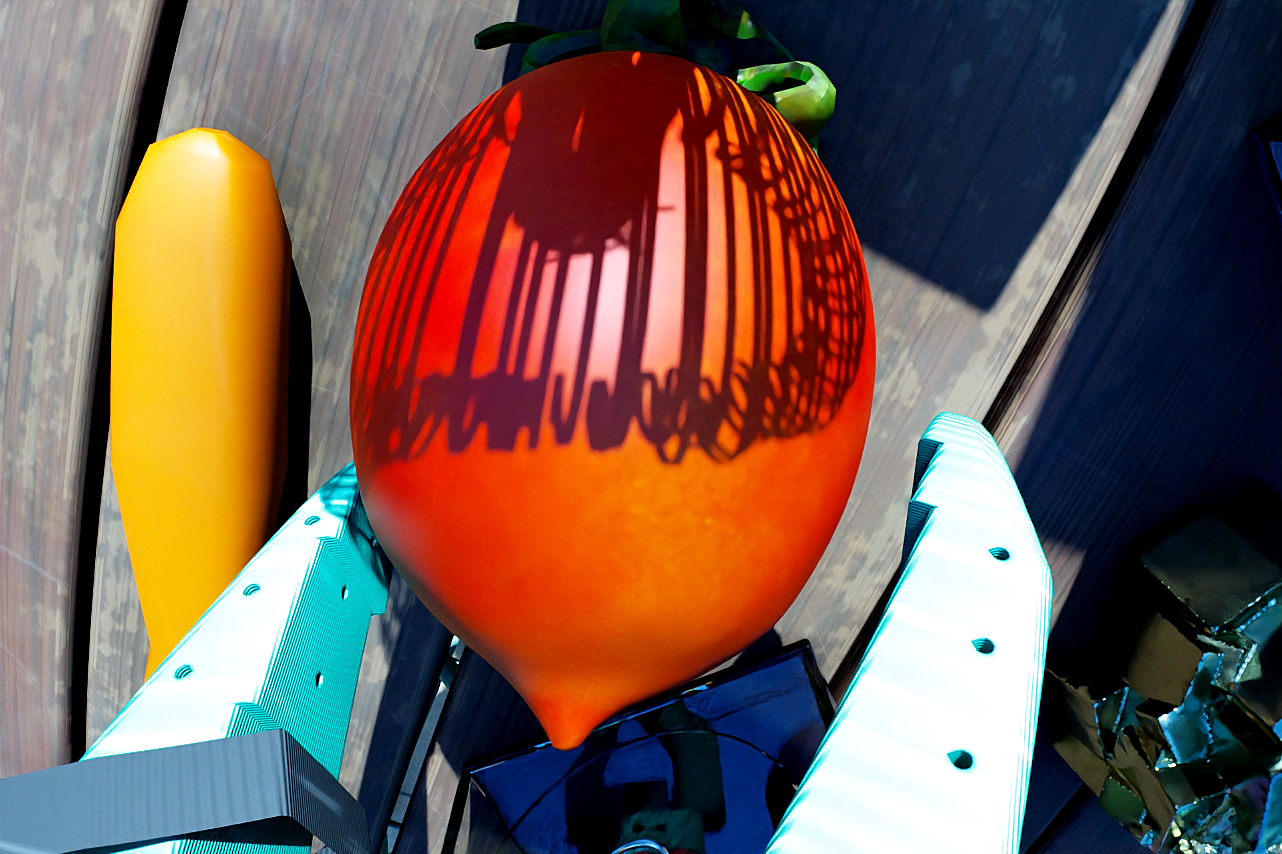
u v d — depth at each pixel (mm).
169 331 93
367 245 111
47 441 120
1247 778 105
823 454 62
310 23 100
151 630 114
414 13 100
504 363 53
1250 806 105
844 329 63
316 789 57
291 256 103
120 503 104
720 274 56
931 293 117
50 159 104
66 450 121
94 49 99
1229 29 104
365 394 62
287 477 124
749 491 57
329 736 70
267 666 62
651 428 54
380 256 66
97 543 128
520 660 61
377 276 64
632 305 54
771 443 58
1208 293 119
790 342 58
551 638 58
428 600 65
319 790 58
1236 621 115
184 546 105
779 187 61
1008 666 53
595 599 56
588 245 55
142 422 98
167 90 103
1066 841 165
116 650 136
